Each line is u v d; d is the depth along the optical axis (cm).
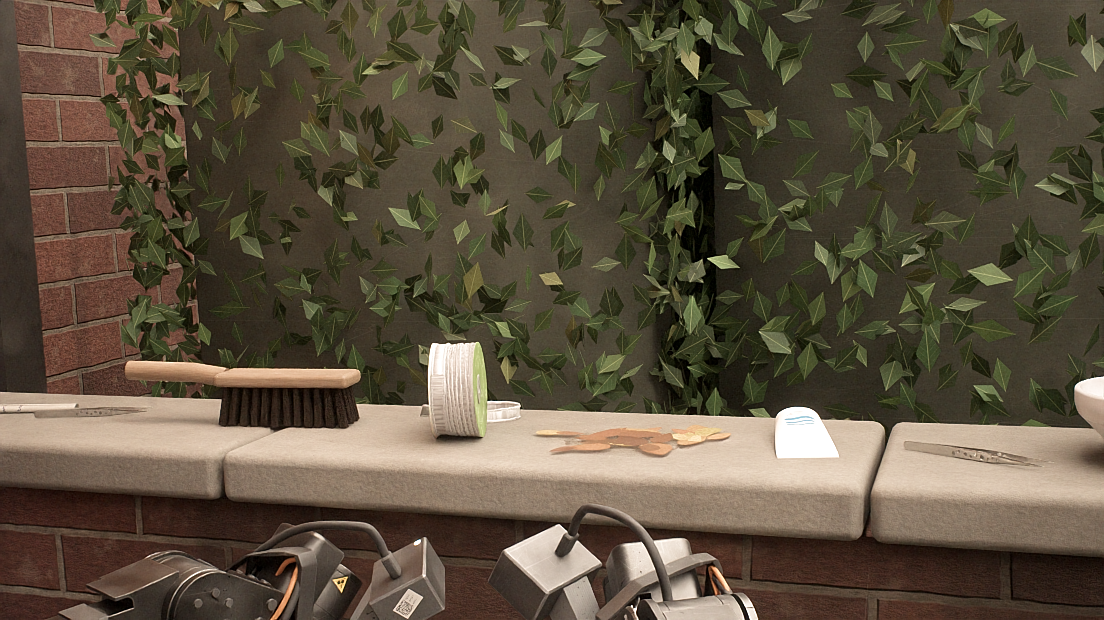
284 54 165.0
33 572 144.1
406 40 159.0
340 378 139.2
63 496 141.3
